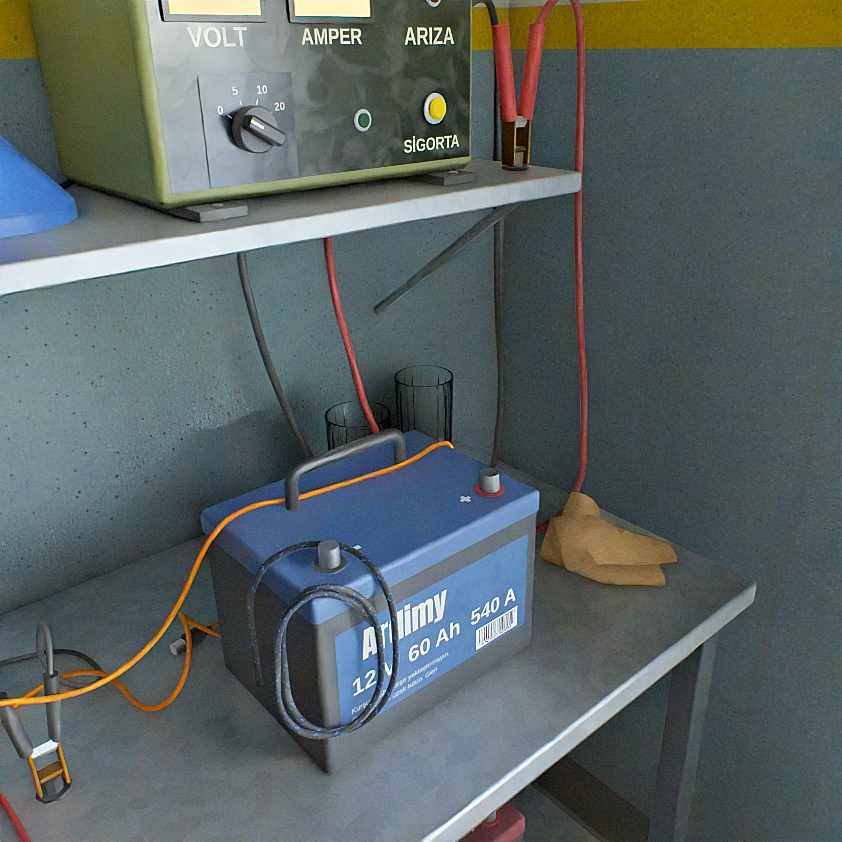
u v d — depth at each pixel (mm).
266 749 689
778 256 898
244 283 766
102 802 642
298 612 607
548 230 1134
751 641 1071
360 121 681
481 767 669
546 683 756
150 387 905
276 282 971
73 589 896
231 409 983
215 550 707
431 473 761
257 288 957
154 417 920
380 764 673
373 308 1081
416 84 713
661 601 864
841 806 1038
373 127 697
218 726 713
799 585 994
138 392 898
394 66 692
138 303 867
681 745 972
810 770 1058
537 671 770
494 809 662
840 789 1031
